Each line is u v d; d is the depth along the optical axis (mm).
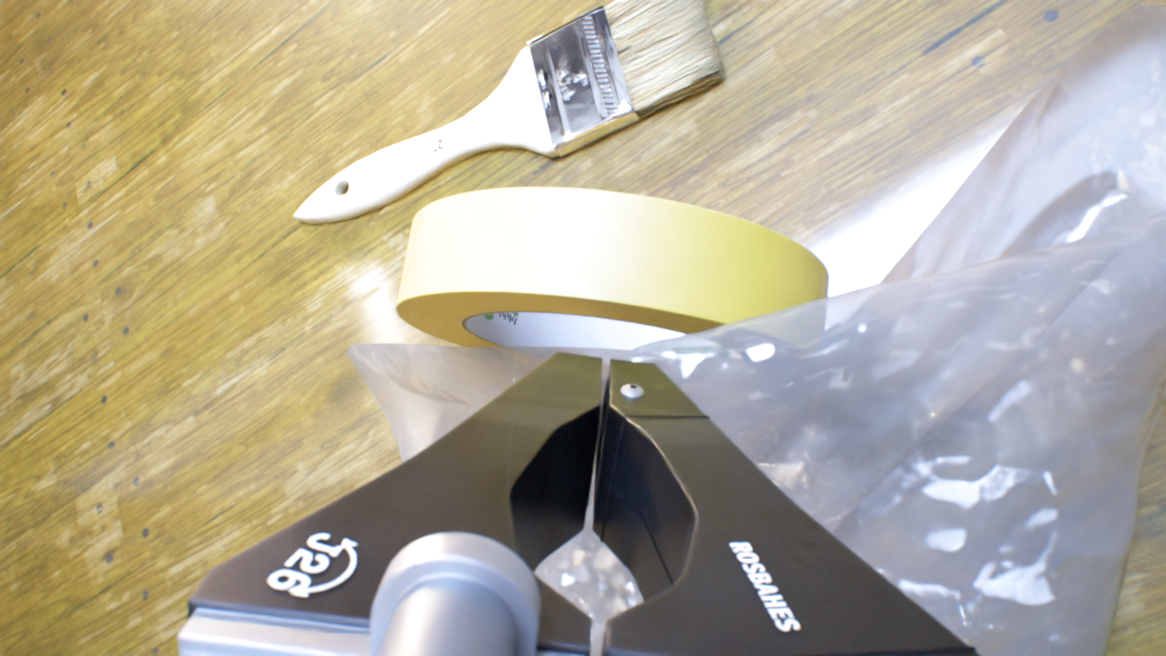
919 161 258
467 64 347
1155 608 206
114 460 378
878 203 260
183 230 397
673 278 170
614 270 170
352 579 90
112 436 382
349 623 84
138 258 406
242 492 341
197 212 396
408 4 370
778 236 183
